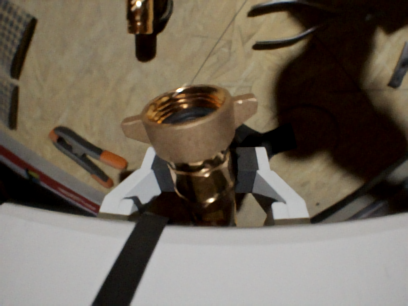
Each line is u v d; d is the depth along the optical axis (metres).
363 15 0.146
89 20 0.187
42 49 0.210
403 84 0.189
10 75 0.216
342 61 0.191
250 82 0.225
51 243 0.050
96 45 0.208
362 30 0.164
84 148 0.296
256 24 0.182
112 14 0.184
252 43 0.196
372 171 0.286
